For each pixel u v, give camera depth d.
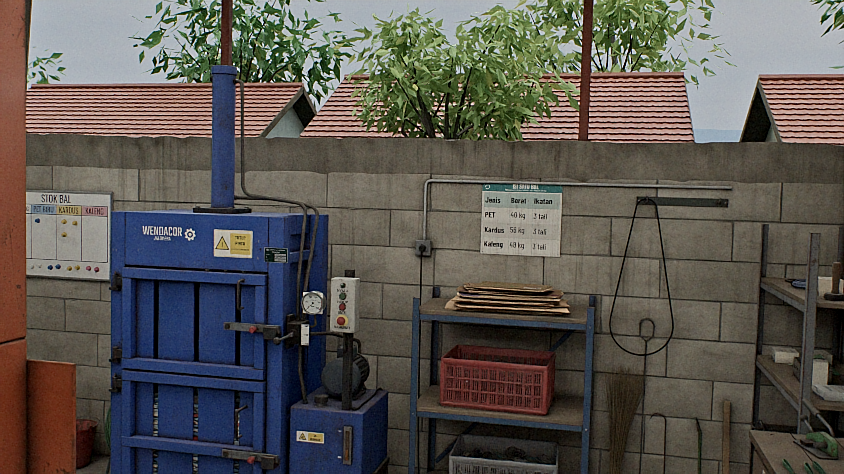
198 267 3.816
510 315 3.898
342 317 3.638
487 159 4.379
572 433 4.356
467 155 4.403
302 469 3.803
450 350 4.242
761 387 4.117
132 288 3.889
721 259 4.128
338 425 3.748
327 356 4.661
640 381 4.256
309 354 4.277
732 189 4.097
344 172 4.575
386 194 4.524
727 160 4.095
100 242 4.952
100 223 4.945
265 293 3.724
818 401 3.132
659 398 4.238
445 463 4.530
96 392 5.034
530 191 4.331
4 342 1.017
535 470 3.969
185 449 3.852
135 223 3.882
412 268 4.513
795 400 3.206
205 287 3.836
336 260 4.615
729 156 4.092
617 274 4.253
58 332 5.074
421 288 4.432
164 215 3.843
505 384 3.972
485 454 4.324
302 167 4.633
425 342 4.520
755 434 3.006
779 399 4.099
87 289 5.009
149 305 3.911
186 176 4.807
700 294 4.162
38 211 5.043
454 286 4.466
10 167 1.010
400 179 4.500
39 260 5.061
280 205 4.678
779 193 4.046
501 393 3.980
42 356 5.113
